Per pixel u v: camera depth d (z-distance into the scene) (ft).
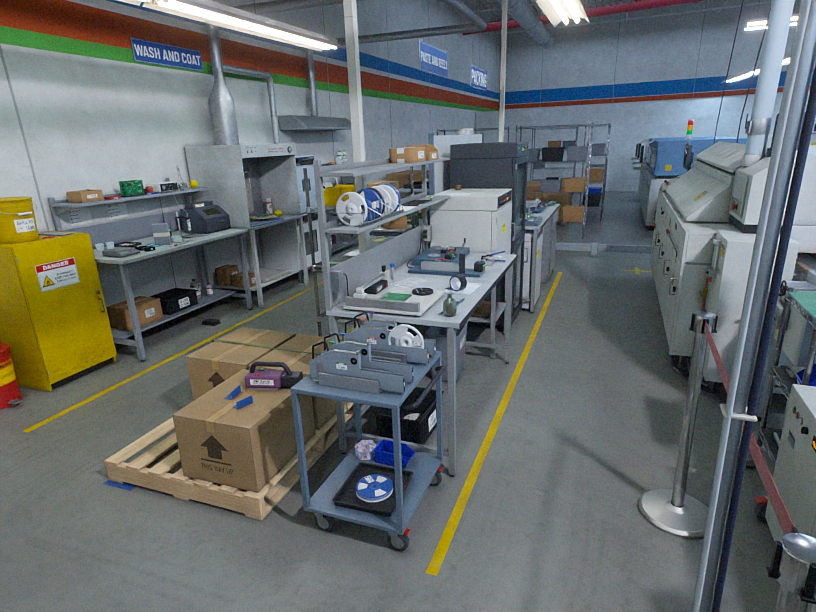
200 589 7.207
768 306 1.739
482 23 20.602
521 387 12.547
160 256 15.038
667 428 10.659
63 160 14.508
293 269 22.353
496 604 6.813
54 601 7.139
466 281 9.997
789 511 6.957
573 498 8.710
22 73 13.406
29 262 12.398
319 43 18.175
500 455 9.922
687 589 6.971
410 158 10.712
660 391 12.159
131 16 16.114
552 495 8.795
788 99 1.546
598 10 41.969
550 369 13.452
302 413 9.532
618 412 11.309
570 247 25.770
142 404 12.368
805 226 10.497
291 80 23.913
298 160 21.419
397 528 7.426
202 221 17.261
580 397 11.991
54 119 14.207
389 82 33.799
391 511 7.670
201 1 13.341
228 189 18.189
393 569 7.404
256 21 14.921
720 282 10.657
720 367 6.019
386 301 8.809
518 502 8.652
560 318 17.116
